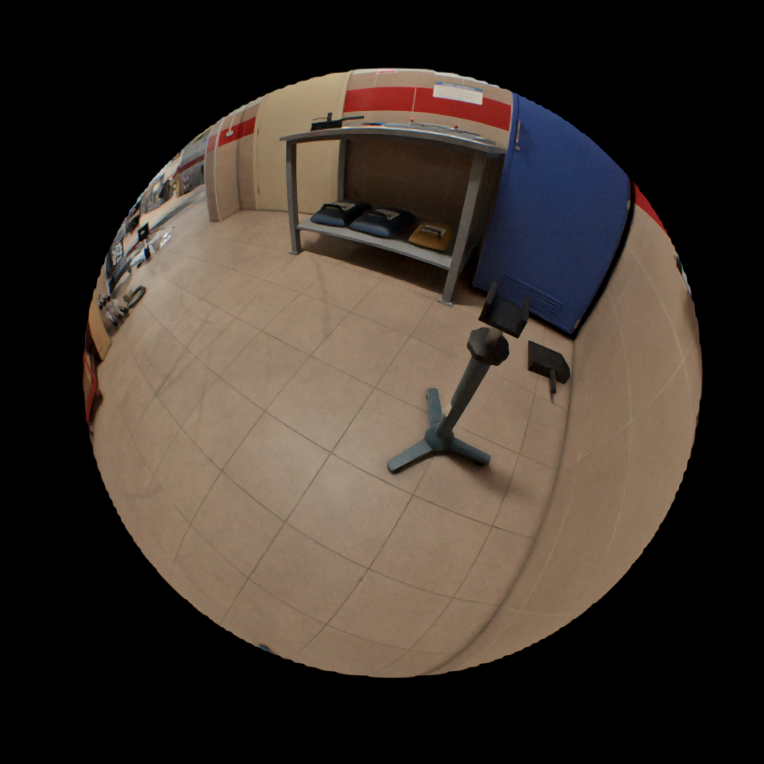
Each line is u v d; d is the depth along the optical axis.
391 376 1.125
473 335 0.558
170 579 0.383
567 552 0.506
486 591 0.640
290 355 1.147
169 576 0.399
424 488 0.877
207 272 1.512
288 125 1.249
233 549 0.654
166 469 0.763
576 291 1.112
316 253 1.621
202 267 1.556
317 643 0.452
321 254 1.614
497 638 0.383
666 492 0.207
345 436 0.965
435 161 1.281
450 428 0.834
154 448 0.798
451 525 0.802
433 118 0.992
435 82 0.644
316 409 1.015
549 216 0.915
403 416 1.028
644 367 0.536
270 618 0.495
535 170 0.764
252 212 2.148
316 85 0.754
